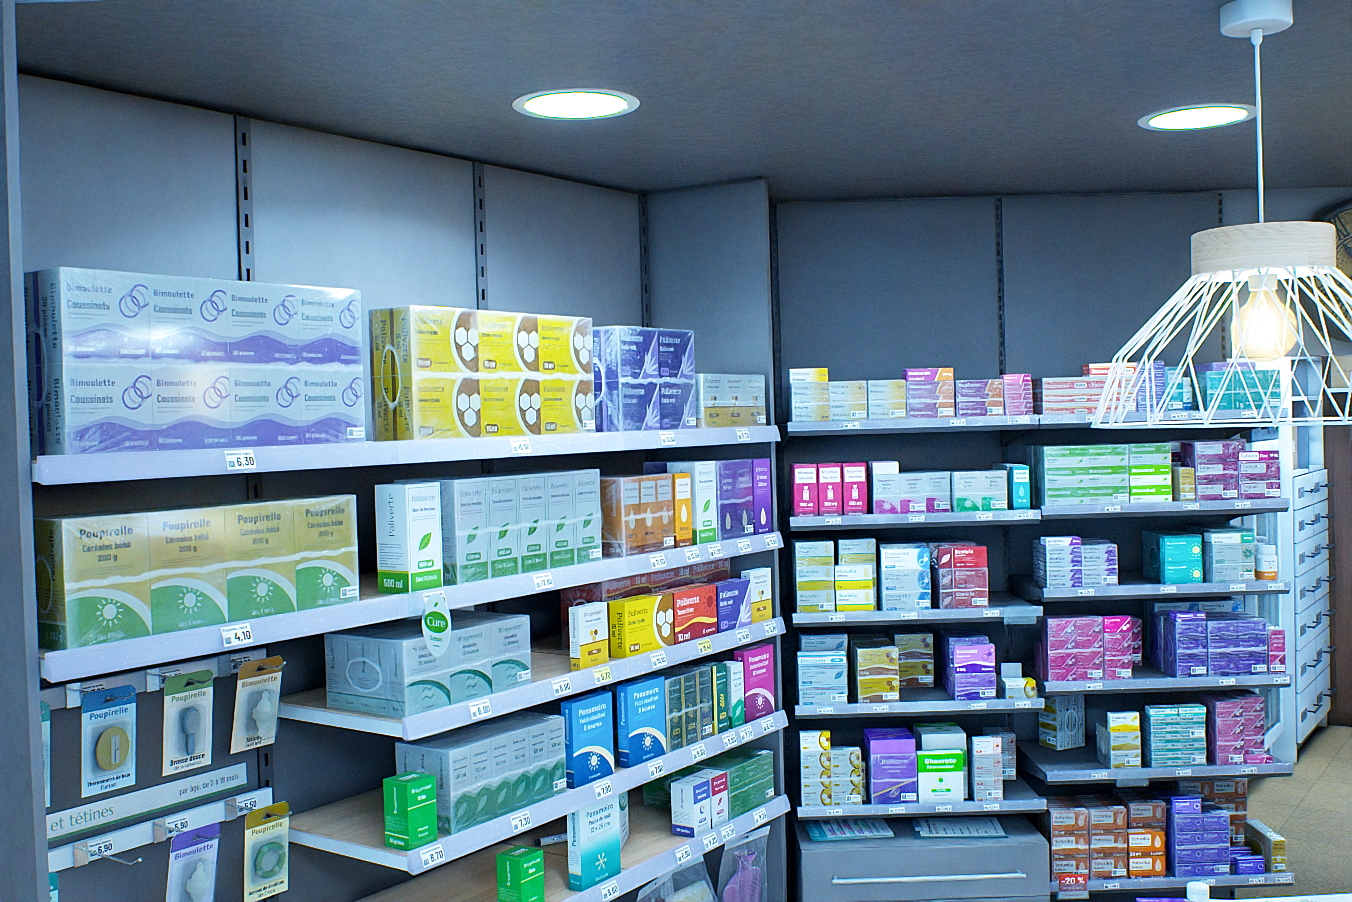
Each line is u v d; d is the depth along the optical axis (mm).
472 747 2416
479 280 2957
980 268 3657
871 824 3454
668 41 2085
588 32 2024
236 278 2442
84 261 2197
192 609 1942
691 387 3000
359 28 1966
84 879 2183
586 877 2674
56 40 1970
